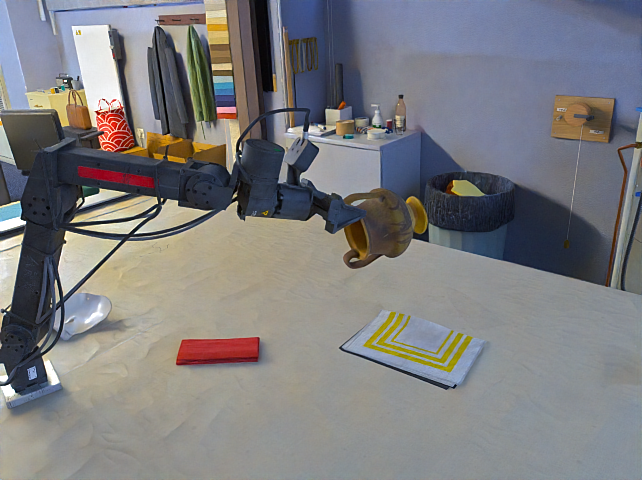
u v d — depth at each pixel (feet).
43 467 2.763
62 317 2.985
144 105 16.037
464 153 10.105
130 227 5.808
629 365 3.293
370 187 9.942
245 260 4.919
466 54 9.485
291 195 2.864
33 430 3.015
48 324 3.263
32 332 3.113
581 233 9.223
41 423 3.064
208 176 2.729
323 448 2.795
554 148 9.056
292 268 4.724
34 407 3.194
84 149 2.822
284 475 2.647
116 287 4.551
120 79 16.389
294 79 10.749
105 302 4.100
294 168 2.878
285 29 10.263
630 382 3.151
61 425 3.041
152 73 14.696
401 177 10.264
